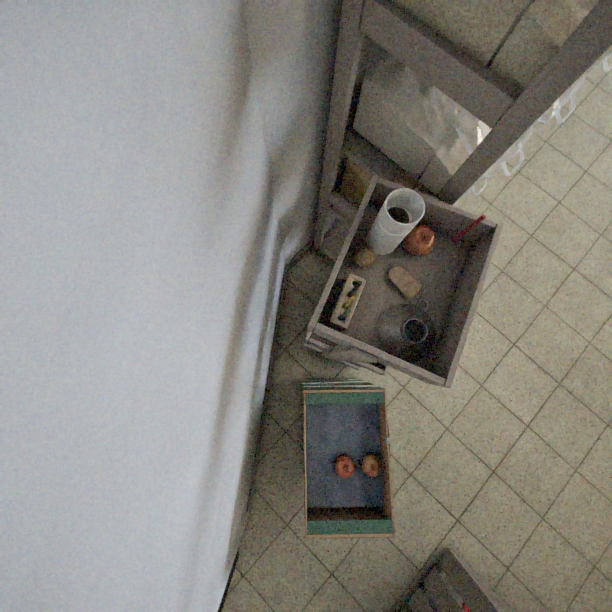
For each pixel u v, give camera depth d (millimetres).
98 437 252
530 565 1483
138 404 309
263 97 627
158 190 291
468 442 1598
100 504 268
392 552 1493
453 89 534
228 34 413
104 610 299
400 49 550
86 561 259
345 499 1125
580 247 1826
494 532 1512
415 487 1553
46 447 199
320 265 1798
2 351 161
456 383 1660
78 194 197
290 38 570
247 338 871
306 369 1674
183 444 459
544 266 1801
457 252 777
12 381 169
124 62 222
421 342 694
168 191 311
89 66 191
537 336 1714
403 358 709
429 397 1645
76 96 185
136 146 249
